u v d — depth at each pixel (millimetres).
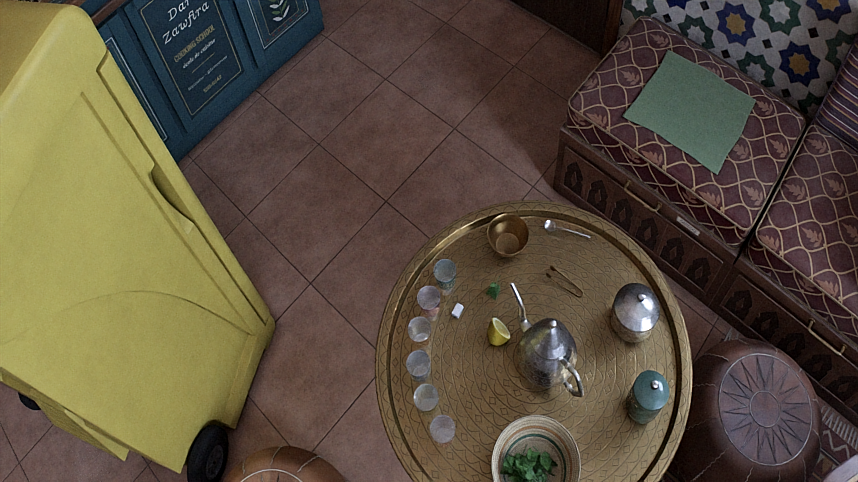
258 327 1968
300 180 2397
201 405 1746
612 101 1898
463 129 2452
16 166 931
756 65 2018
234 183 2419
